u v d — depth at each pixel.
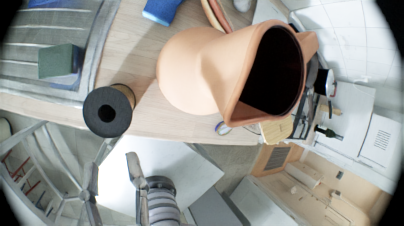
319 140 0.784
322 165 2.462
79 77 0.203
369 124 0.453
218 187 1.864
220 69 0.100
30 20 0.094
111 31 0.203
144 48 0.244
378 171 0.438
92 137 0.990
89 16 0.172
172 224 0.373
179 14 0.246
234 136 0.412
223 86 0.093
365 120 0.457
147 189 0.102
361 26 0.184
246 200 1.787
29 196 0.657
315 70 0.488
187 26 0.262
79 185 0.901
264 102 0.130
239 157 1.827
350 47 0.323
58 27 0.144
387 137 0.295
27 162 0.650
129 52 0.234
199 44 0.145
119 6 0.190
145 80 0.265
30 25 0.099
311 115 0.498
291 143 2.485
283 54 0.111
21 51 0.107
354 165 0.697
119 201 0.526
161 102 0.293
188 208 1.187
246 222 1.066
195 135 0.353
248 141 0.449
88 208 0.068
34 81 0.148
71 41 0.173
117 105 0.169
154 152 0.532
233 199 1.978
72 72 0.176
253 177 2.049
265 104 0.126
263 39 0.111
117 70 0.235
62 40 0.161
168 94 0.192
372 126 0.417
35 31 0.114
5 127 0.412
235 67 0.082
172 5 0.211
